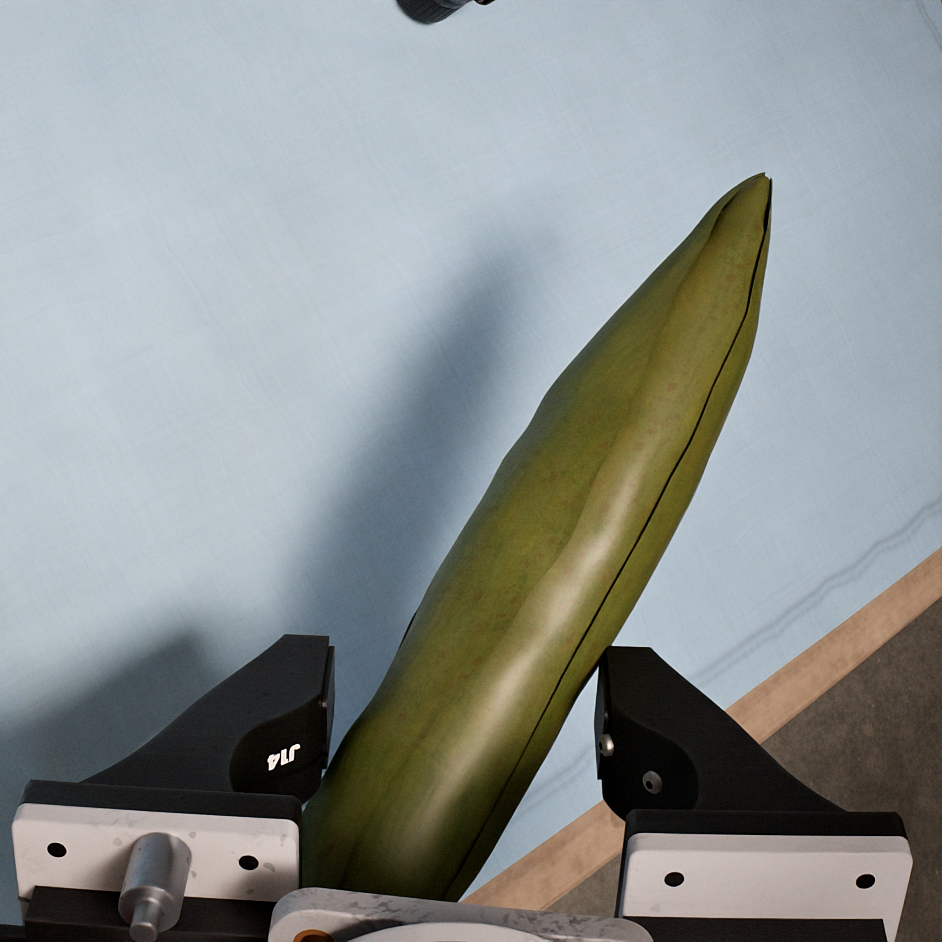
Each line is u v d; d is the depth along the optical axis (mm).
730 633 471
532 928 258
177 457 412
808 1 546
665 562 467
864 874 269
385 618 425
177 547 406
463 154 469
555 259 474
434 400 447
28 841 283
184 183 430
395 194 456
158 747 315
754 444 491
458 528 441
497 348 459
